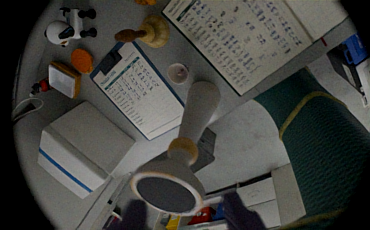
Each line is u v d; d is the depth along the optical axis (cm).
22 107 63.1
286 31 32.8
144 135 60.2
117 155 54.7
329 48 33.4
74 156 44.4
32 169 58.4
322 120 47.2
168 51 42.4
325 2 28.0
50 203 57.3
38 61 52.0
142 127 58.2
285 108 71.6
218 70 40.6
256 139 161.0
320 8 28.9
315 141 46.5
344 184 31.0
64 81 52.5
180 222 216.2
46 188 59.4
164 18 38.3
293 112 63.2
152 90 49.2
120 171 77.9
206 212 214.5
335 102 53.5
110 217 310.4
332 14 28.8
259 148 166.0
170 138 58.6
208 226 176.3
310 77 78.5
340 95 120.6
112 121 60.6
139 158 68.7
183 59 42.7
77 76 49.3
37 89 49.7
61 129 45.6
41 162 54.0
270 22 32.7
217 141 173.0
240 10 32.8
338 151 36.9
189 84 46.0
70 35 35.5
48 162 51.7
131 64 46.2
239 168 187.0
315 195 38.3
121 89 51.5
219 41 37.1
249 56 37.3
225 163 187.5
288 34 33.0
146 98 51.2
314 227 18.4
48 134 42.1
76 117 51.2
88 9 40.4
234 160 182.1
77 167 46.8
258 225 7.4
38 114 71.8
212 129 166.3
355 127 38.4
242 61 38.3
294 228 20.6
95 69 49.8
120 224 8.0
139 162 70.2
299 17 31.0
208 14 34.6
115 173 80.1
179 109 50.7
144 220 10.3
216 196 205.8
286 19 31.6
